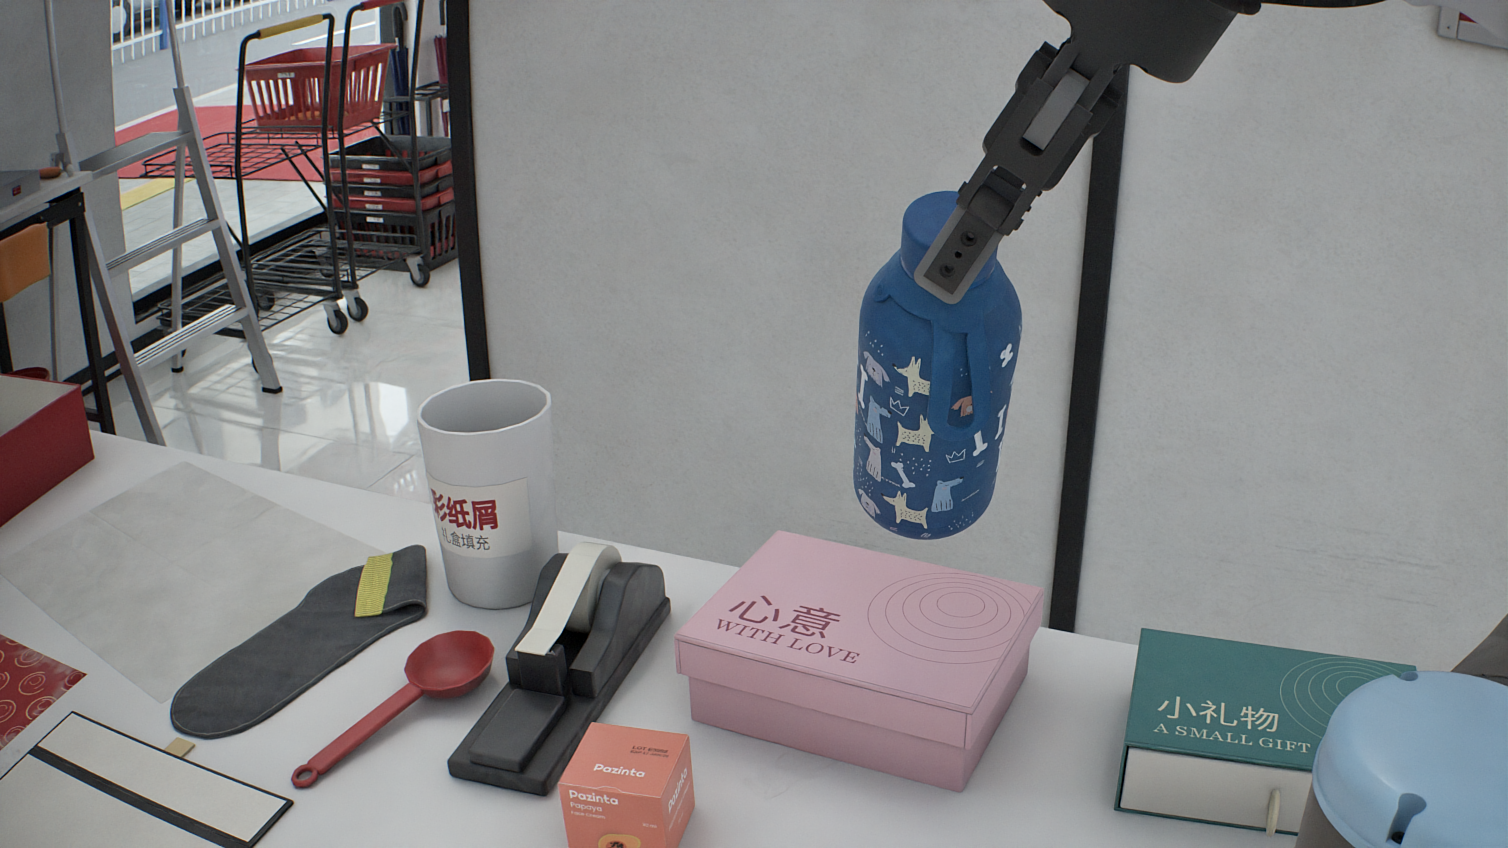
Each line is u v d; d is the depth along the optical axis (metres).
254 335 3.120
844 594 0.748
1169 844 0.667
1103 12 0.471
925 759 0.691
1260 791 0.666
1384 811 0.366
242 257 3.787
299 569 0.840
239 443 2.923
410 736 0.698
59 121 2.448
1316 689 0.715
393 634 0.783
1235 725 0.683
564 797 0.611
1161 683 0.713
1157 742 0.667
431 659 0.748
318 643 0.763
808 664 0.686
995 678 0.695
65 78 2.754
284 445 2.924
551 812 0.655
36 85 2.648
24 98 2.618
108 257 3.129
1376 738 0.389
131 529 0.870
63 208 2.399
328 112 3.261
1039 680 0.788
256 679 0.724
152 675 0.718
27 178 2.281
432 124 4.204
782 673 0.689
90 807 0.604
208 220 2.971
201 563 0.837
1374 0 0.447
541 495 0.801
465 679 0.742
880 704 0.678
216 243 3.022
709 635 0.704
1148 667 0.726
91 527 0.868
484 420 0.830
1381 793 0.368
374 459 2.882
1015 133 0.471
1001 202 0.493
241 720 0.688
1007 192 0.579
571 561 0.747
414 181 3.782
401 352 3.458
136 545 0.851
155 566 0.828
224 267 3.049
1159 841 0.668
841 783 0.695
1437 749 0.386
